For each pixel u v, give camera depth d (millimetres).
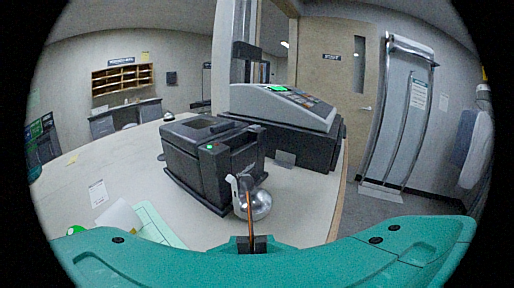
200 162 222
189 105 3329
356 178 1752
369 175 1619
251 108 454
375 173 1563
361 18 1083
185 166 259
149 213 202
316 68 1511
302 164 395
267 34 3179
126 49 1582
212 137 247
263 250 84
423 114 990
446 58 486
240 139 279
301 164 397
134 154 400
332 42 1308
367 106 1358
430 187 1029
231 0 577
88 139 1339
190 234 189
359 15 1078
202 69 3272
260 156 317
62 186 126
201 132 260
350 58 1279
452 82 533
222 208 238
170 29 2195
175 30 2306
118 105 1818
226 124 273
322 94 1580
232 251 78
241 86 449
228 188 242
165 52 2344
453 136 687
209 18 2058
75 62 716
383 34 1011
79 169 232
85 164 268
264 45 4370
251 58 463
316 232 205
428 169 1049
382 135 1410
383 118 1354
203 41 3051
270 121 437
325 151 350
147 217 192
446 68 546
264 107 429
